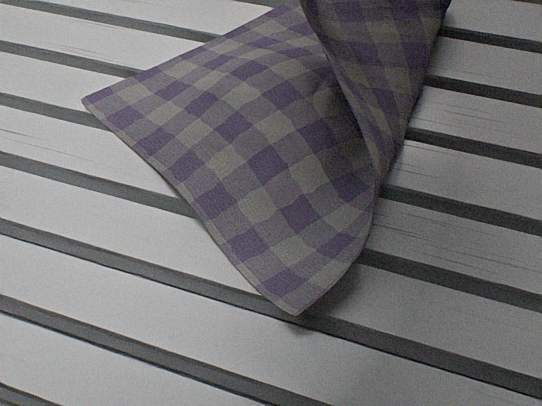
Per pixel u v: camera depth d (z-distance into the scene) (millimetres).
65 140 687
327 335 548
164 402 535
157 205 645
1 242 631
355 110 585
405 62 656
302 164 619
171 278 599
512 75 665
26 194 657
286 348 547
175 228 618
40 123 703
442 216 593
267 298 568
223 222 609
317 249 586
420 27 670
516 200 593
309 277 569
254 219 607
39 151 683
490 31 698
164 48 739
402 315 550
